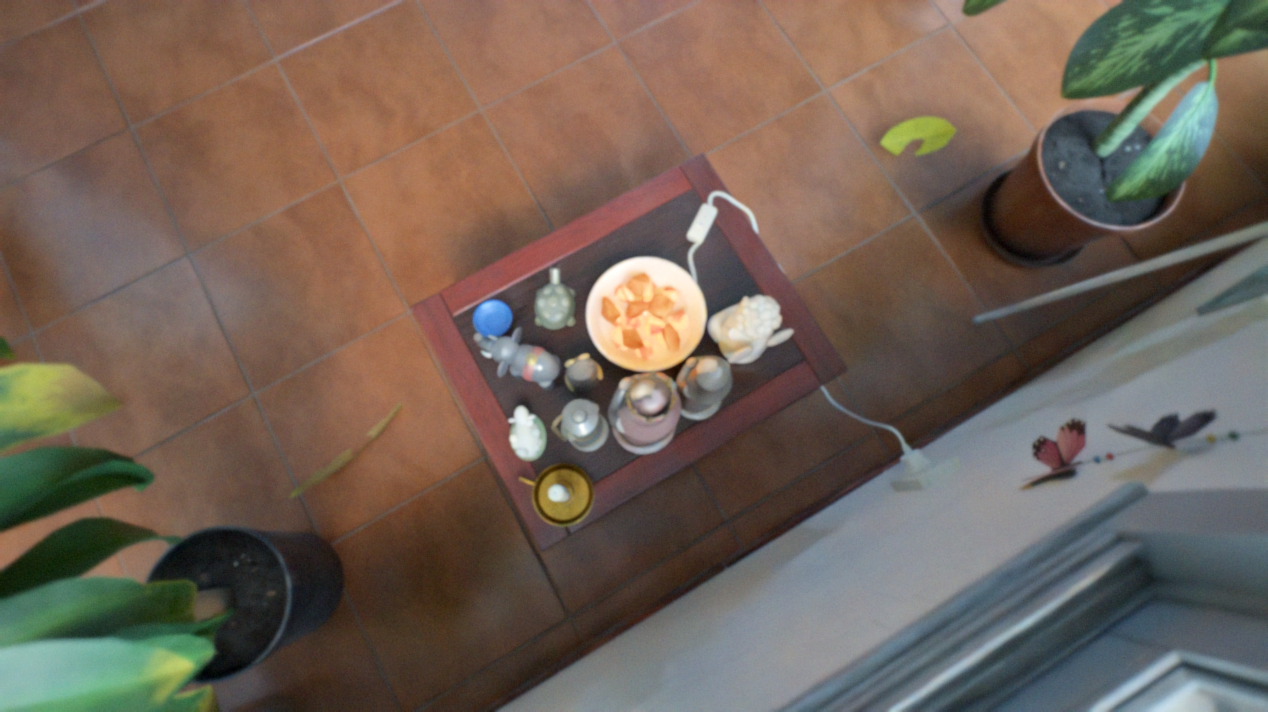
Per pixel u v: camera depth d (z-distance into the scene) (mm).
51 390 584
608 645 1245
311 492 1408
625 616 1354
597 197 1562
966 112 1614
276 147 1589
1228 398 638
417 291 1509
